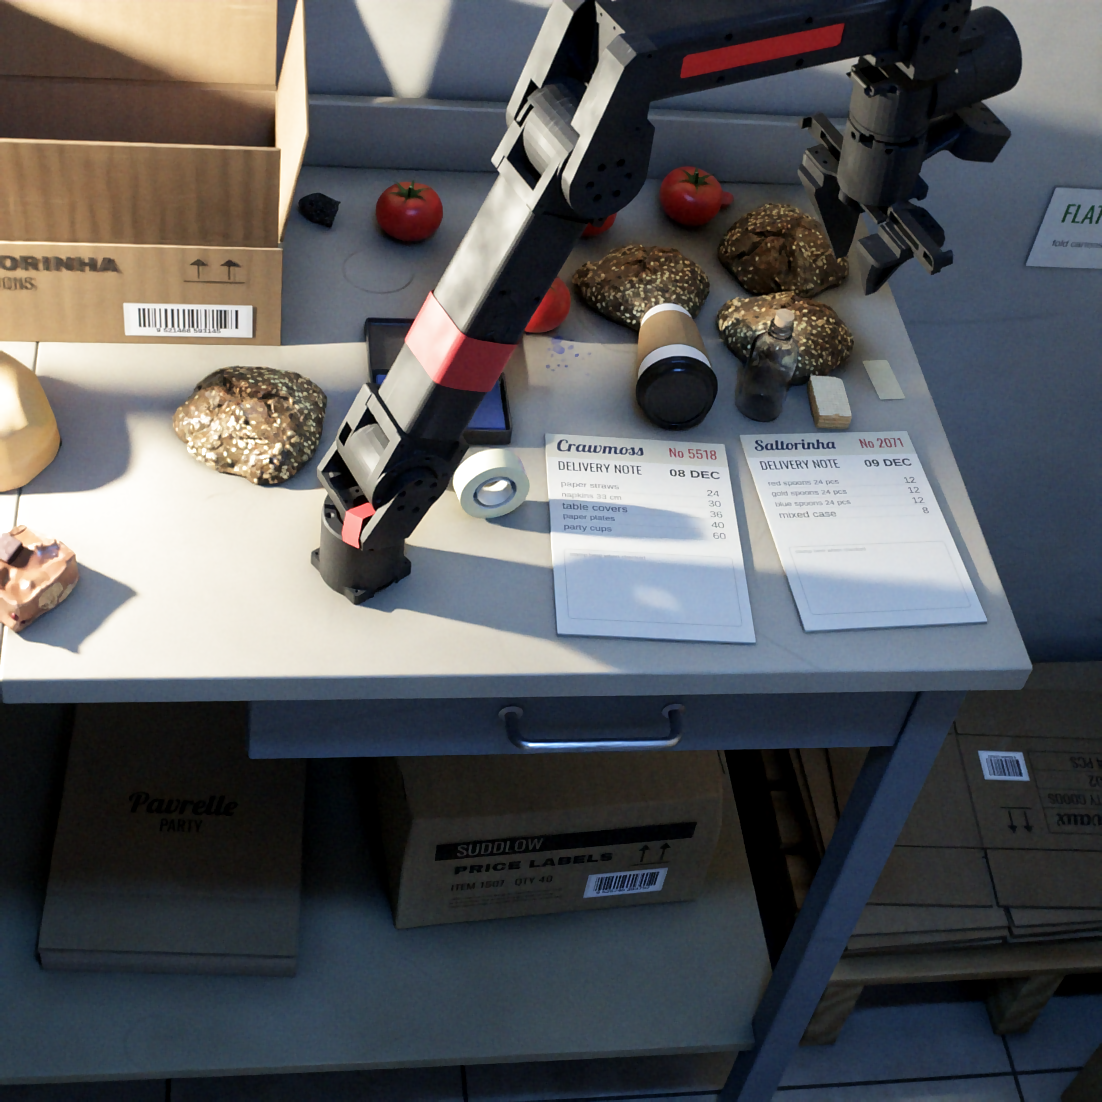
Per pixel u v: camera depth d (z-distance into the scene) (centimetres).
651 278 152.6
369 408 121.8
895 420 150.2
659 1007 186.1
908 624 133.9
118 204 133.0
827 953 169.1
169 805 190.1
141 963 179.6
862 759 212.5
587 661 127.8
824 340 151.0
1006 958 202.4
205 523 132.1
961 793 211.0
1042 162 175.7
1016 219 180.8
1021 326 191.9
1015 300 189.0
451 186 164.5
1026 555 220.9
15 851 188.7
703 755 184.3
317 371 144.9
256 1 149.2
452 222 160.8
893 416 150.5
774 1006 178.1
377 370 143.8
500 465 132.4
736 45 108.6
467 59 159.6
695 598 132.9
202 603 126.8
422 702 133.7
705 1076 205.2
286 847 188.5
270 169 131.1
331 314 150.0
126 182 130.9
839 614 133.7
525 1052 180.6
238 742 196.8
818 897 164.6
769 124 166.3
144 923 180.0
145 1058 174.8
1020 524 216.3
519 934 189.9
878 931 197.2
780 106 167.3
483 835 177.9
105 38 149.1
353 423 123.0
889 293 162.1
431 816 175.2
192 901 182.5
